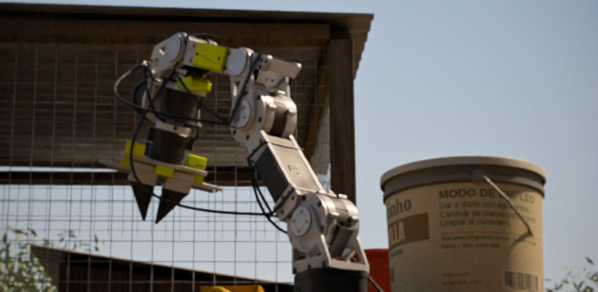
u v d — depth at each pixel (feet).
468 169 5.383
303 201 6.134
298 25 11.201
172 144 7.146
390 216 5.581
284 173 6.275
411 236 5.425
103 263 15.871
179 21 11.304
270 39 11.195
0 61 12.376
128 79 12.725
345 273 5.932
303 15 11.127
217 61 6.821
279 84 6.769
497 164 5.382
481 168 5.316
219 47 6.830
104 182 15.664
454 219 5.340
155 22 11.136
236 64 6.663
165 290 15.657
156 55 7.253
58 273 17.041
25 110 13.802
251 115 6.511
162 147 7.145
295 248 6.089
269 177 6.328
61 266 15.666
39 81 12.882
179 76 7.036
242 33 11.153
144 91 7.350
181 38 7.104
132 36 11.103
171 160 7.153
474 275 5.277
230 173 15.758
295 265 6.060
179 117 6.599
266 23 11.190
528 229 5.397
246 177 15.756
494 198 5.363
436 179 5.392
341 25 11.367
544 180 5.680
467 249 5.303
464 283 5.273
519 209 5.403
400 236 5.482
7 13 11.207
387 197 5.636
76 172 15.656
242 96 6.621
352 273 5.943
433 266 5.331
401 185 5.496
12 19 11.255
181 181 7.198
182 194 7.211
